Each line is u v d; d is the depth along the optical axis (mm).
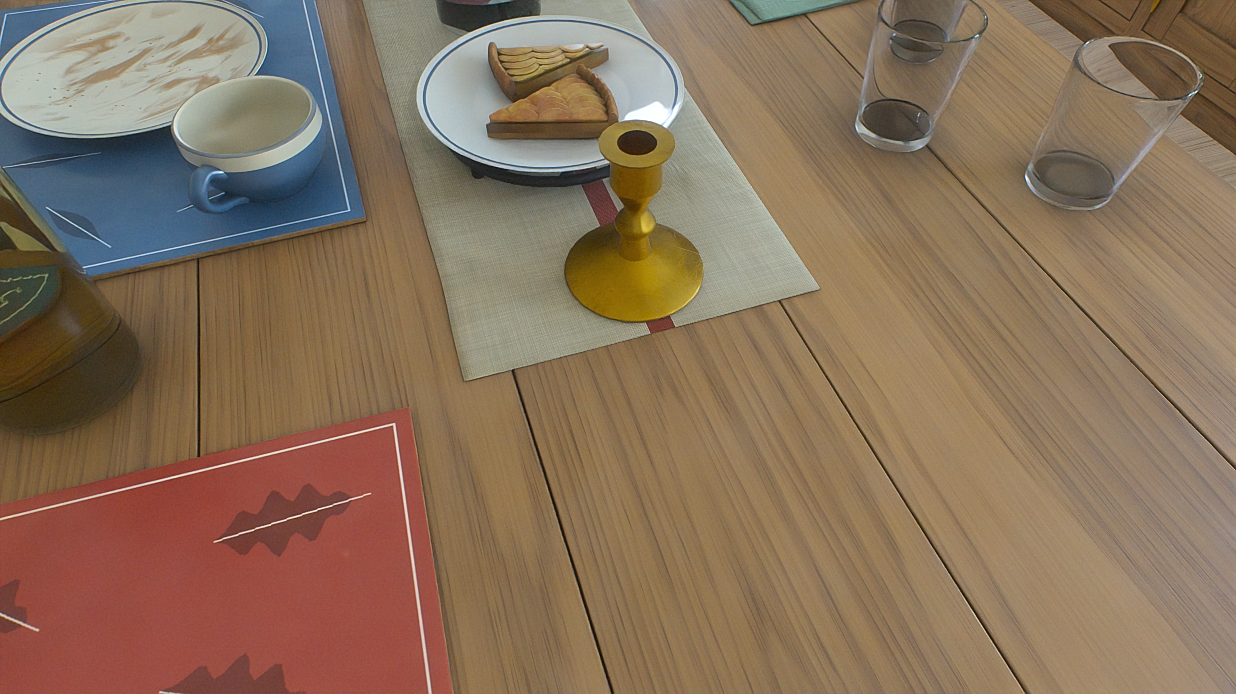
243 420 450
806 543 403
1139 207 562
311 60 673
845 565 395
